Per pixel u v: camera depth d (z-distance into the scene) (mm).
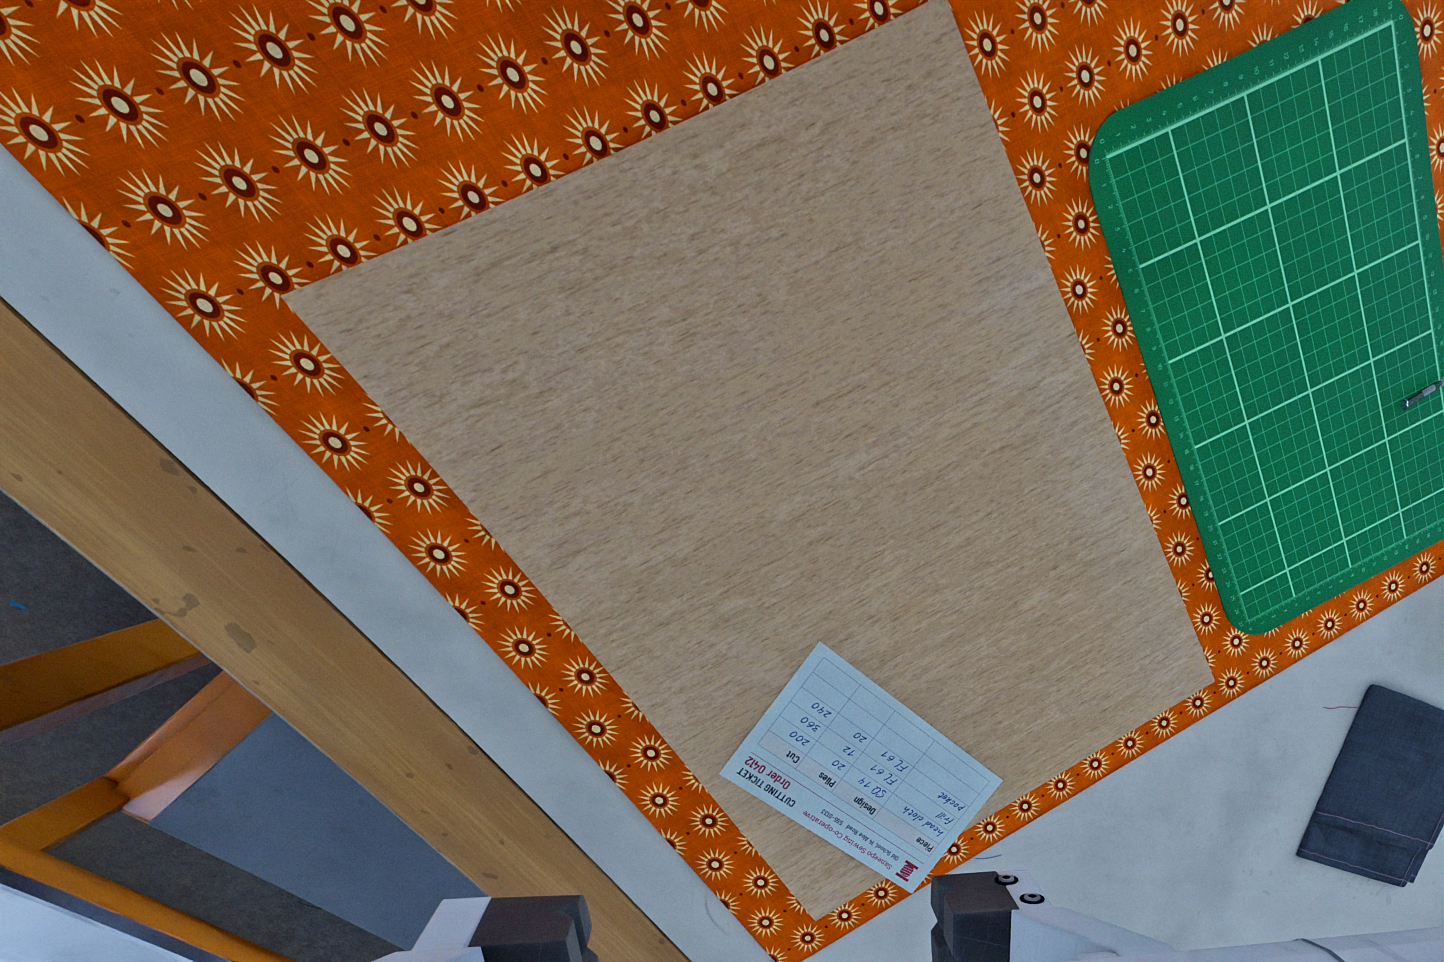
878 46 457
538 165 432
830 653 569
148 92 389
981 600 591
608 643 521
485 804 536
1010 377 540
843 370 507
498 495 475
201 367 423
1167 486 607
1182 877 755
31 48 376
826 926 652
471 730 517
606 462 485
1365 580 694
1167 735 690
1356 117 551
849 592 558
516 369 457
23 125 383
